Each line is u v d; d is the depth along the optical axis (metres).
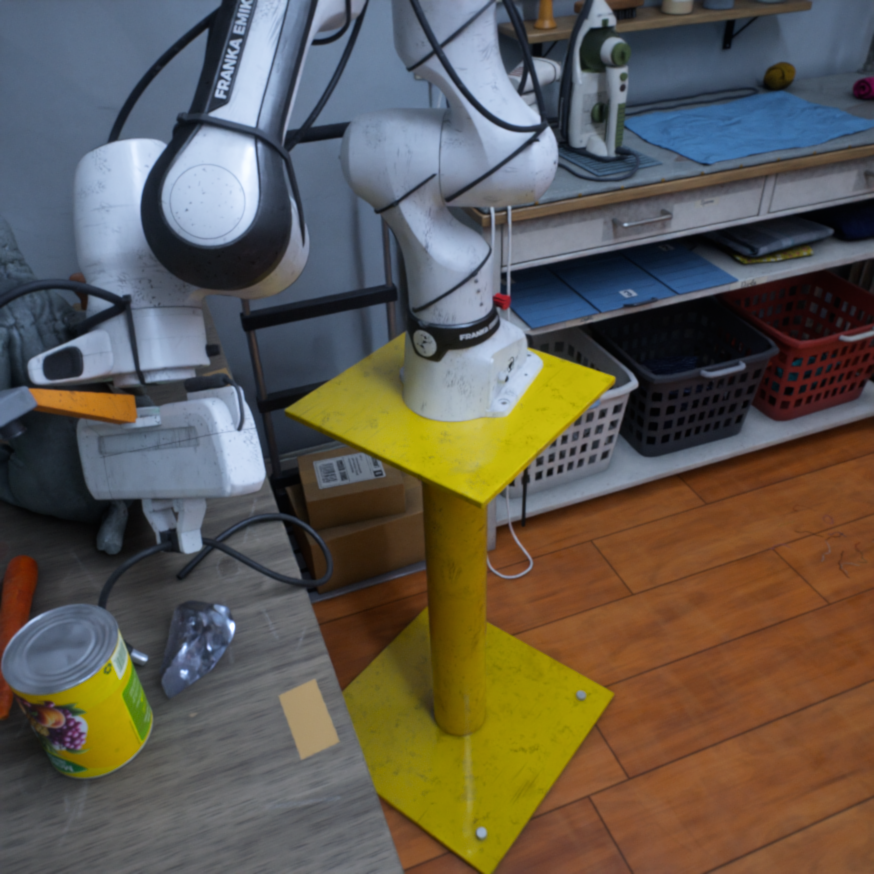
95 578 0.746
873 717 1.588
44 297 0.744
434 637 1.429
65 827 0.557
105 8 1.491
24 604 0.698
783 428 2.202
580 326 2.317
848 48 2.124
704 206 1.648
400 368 1.214
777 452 2.263
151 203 0.530
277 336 1.988
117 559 0.765
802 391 2.254
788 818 1.433
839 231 1.961
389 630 1.803
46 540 0.790
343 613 1.847
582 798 1.476
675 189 1.572
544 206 1.488
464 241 0.996
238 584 0.734
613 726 1.592
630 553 1.968
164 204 0.524
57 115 1.558
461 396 1.085
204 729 0.615
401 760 1.534
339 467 1.864
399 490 1.822
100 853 0.542
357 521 1.843
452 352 1.052
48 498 0.760
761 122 1.797
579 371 1.191
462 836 1.414
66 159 1.606
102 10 1.491
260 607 0.711
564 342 2.183
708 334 2.270
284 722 0.618
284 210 0.542
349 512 1.821
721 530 2.021
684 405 2.109
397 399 1.148
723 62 2.014
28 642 0.560
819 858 1.377
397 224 0.970
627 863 1.381
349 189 1.848
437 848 1.412
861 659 1.698
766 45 2.031
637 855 1.391
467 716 1.536
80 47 1.511
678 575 1.905
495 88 0.871
